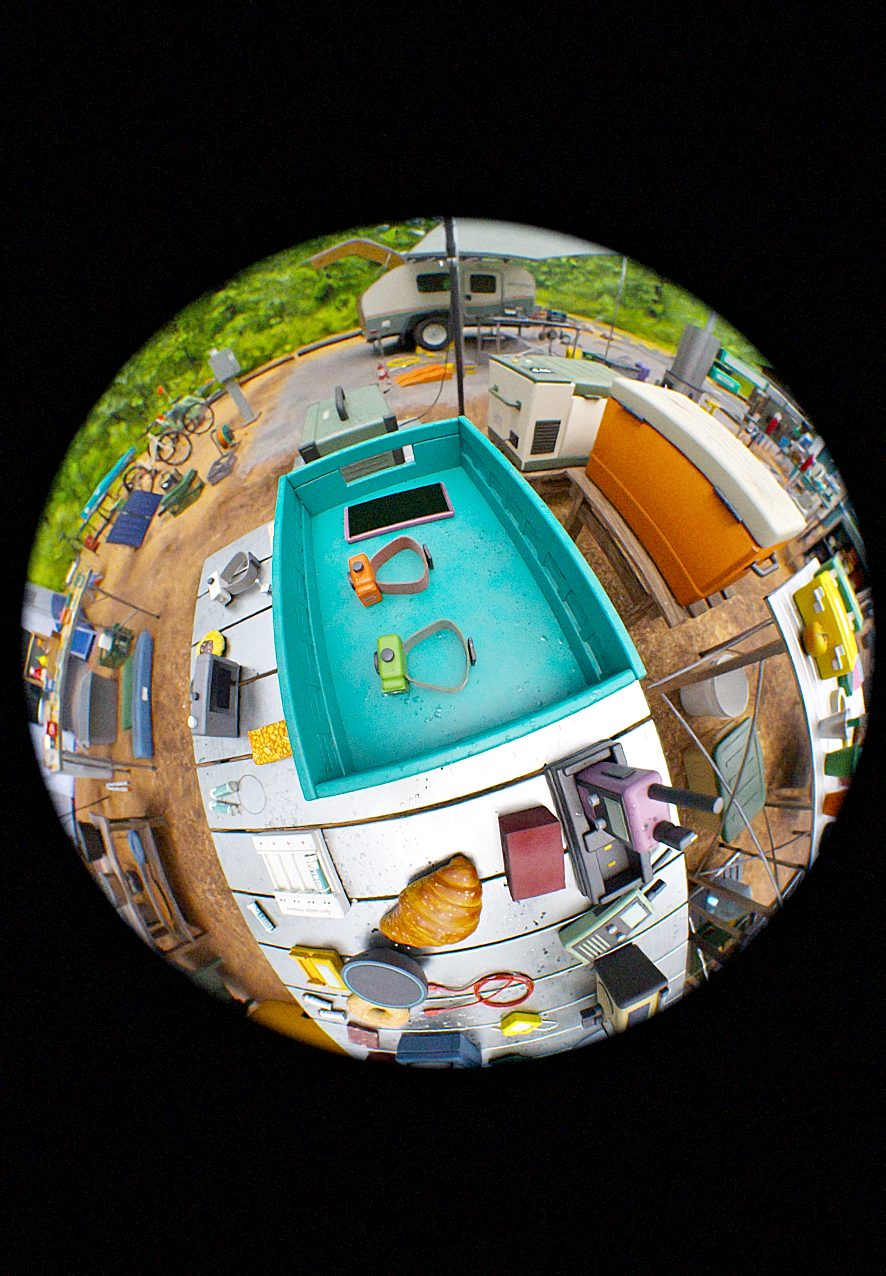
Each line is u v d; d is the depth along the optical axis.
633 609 0.794
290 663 0.202
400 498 0.347
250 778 0.258
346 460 0.304
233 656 0.314
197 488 1.683
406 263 1.120
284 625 0.211
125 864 0.609
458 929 0.156
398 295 1.621
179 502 1.743
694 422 0.358
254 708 0.287
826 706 0.172
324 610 0.310
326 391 2.232
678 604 0.634
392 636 0.255
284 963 0.156
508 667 0.272
